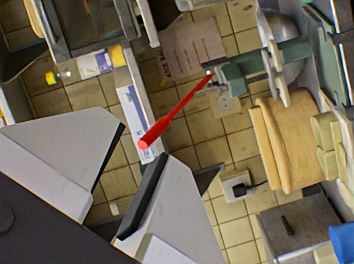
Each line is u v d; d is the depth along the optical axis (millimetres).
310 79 1937
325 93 1697
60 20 1751
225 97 2124
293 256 1999
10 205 127
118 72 1997
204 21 2049
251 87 2160
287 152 1922
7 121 1826
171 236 165
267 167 2062
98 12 1723
